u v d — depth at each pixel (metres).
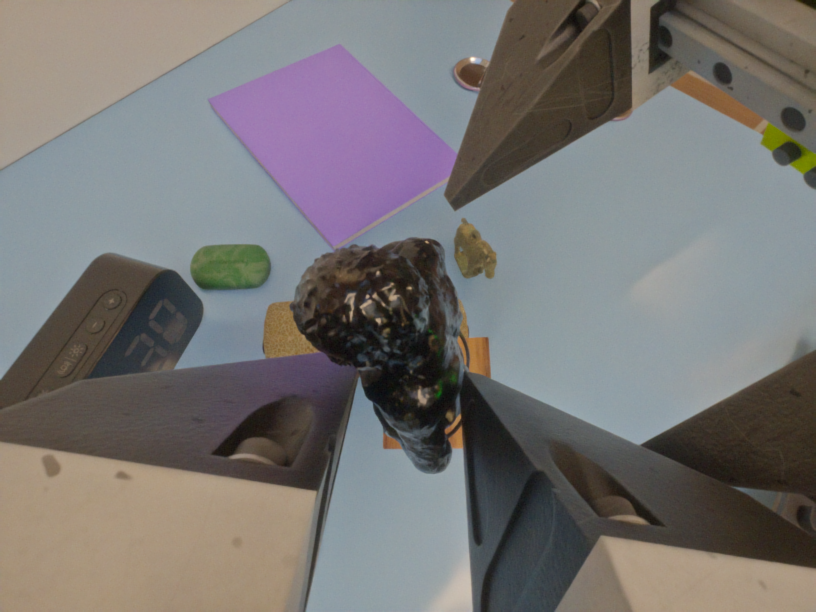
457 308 0.078
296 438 0.052
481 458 0.074
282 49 0.500
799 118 0.088
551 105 0.114
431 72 0.505
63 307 0.264
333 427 0.052
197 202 0.401
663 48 0.113
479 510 0.073
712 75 0.103
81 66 0.400
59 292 0.353
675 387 0.364
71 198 0.391
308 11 0.534
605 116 0.126
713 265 0.422
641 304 0.396
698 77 0.673
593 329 0.381
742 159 0.488
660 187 0.459
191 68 0.474
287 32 0.513
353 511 0.303
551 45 0.111
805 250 0.440
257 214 0.401
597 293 0.397
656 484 0.054
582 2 0.106
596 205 0.441
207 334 0.348
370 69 0.499
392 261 0.054
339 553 0.292
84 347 0.254
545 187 0.446
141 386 0.052
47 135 0.411
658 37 0.112
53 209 0.385
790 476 0.069
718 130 0.506
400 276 0.053
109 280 0.274
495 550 0.060
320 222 0.391
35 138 0.405
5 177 0.395
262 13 0.518
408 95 0.486
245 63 0.485
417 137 0.446
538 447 0.059
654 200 0.451
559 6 0.109
